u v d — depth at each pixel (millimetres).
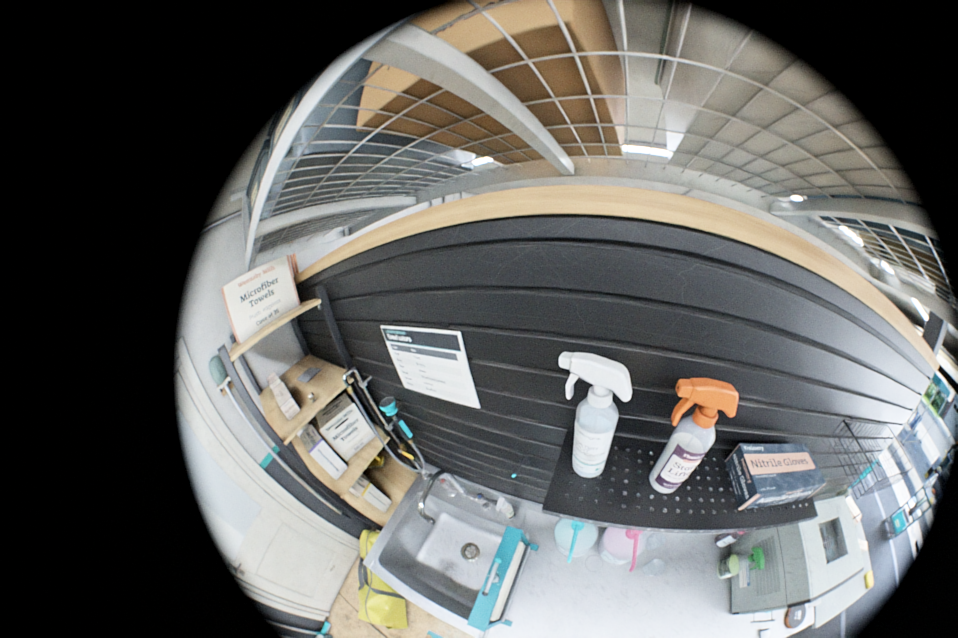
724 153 222
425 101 100
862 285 138
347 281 397
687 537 729
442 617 406
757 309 253
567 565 666
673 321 303
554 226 265
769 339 270
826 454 356
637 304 304
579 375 278
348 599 545
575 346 367
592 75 100
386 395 658
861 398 238
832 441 326
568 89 132
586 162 434
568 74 100
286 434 320
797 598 176
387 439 773
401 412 696
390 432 720
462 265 324
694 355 338
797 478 259
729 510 296
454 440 674
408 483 920
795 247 174
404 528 730
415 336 435
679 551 681
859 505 882
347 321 495
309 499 660
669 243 244
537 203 240
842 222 191
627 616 475
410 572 674
